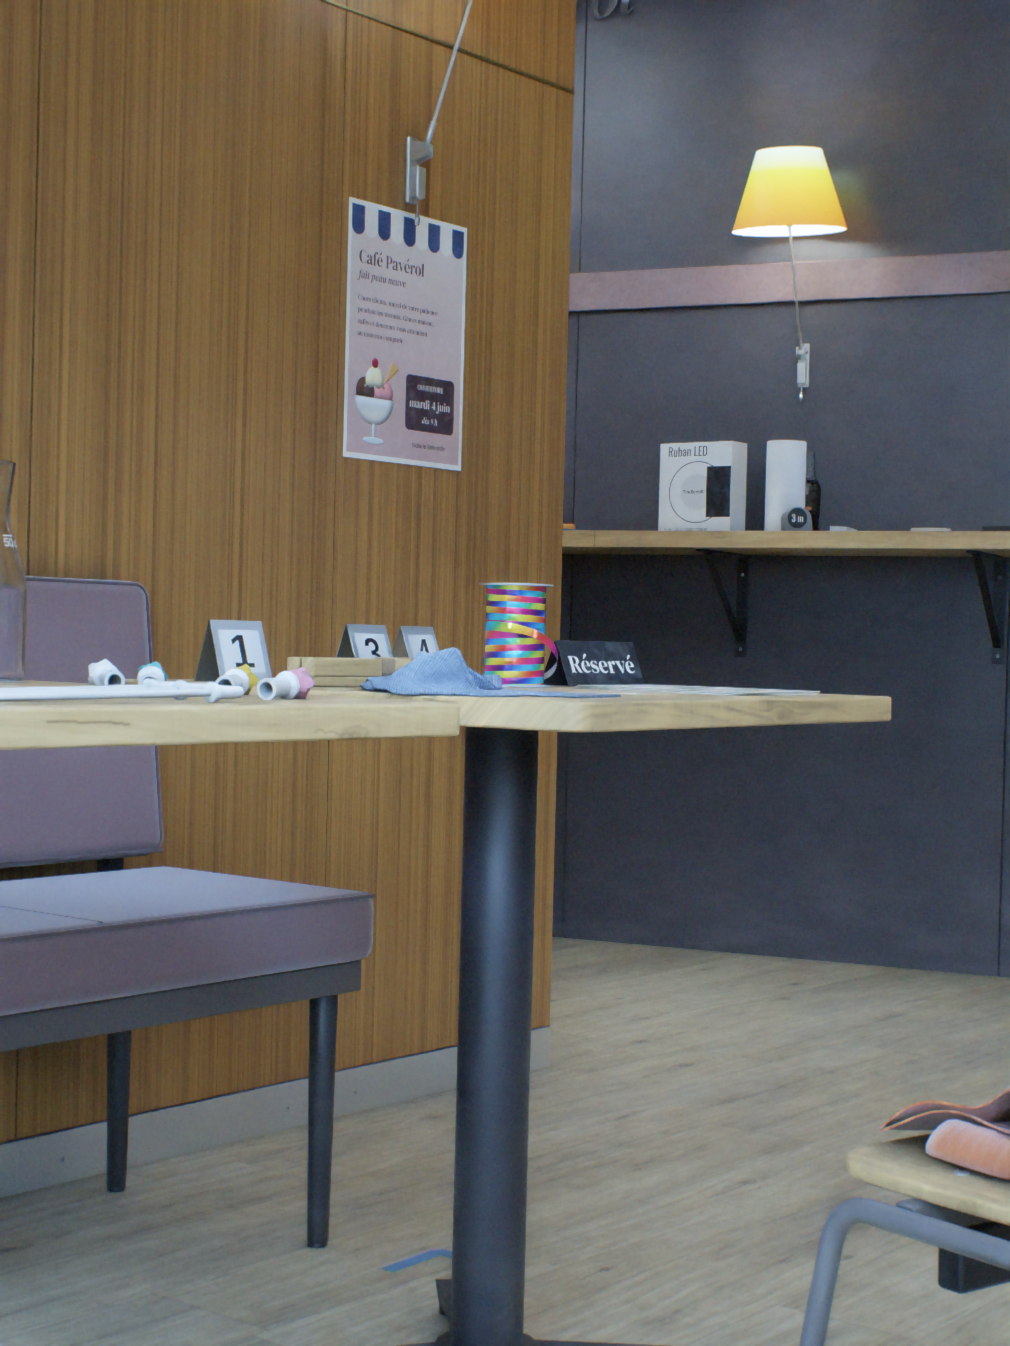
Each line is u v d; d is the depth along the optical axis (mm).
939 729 5125
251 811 3242
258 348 3224
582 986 4766
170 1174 3027
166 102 3062
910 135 5150
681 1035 4201
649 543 5008
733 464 5163
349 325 3382
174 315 3086
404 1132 3320
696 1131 3377
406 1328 2380
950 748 5114
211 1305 2443
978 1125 1357
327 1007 2672
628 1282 2572
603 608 5490
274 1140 3245
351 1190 2965
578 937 5522
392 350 3466
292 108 3267
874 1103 3619
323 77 3320
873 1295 2545
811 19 5252
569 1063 3894
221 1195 2921
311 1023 2678
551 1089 3665
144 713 1371
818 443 5249
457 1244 2140
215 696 1474
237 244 3183
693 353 5385
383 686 1852
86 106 2945
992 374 5069
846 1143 3322
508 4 3682
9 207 2845
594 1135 3332
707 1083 3748
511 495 3730
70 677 2837
